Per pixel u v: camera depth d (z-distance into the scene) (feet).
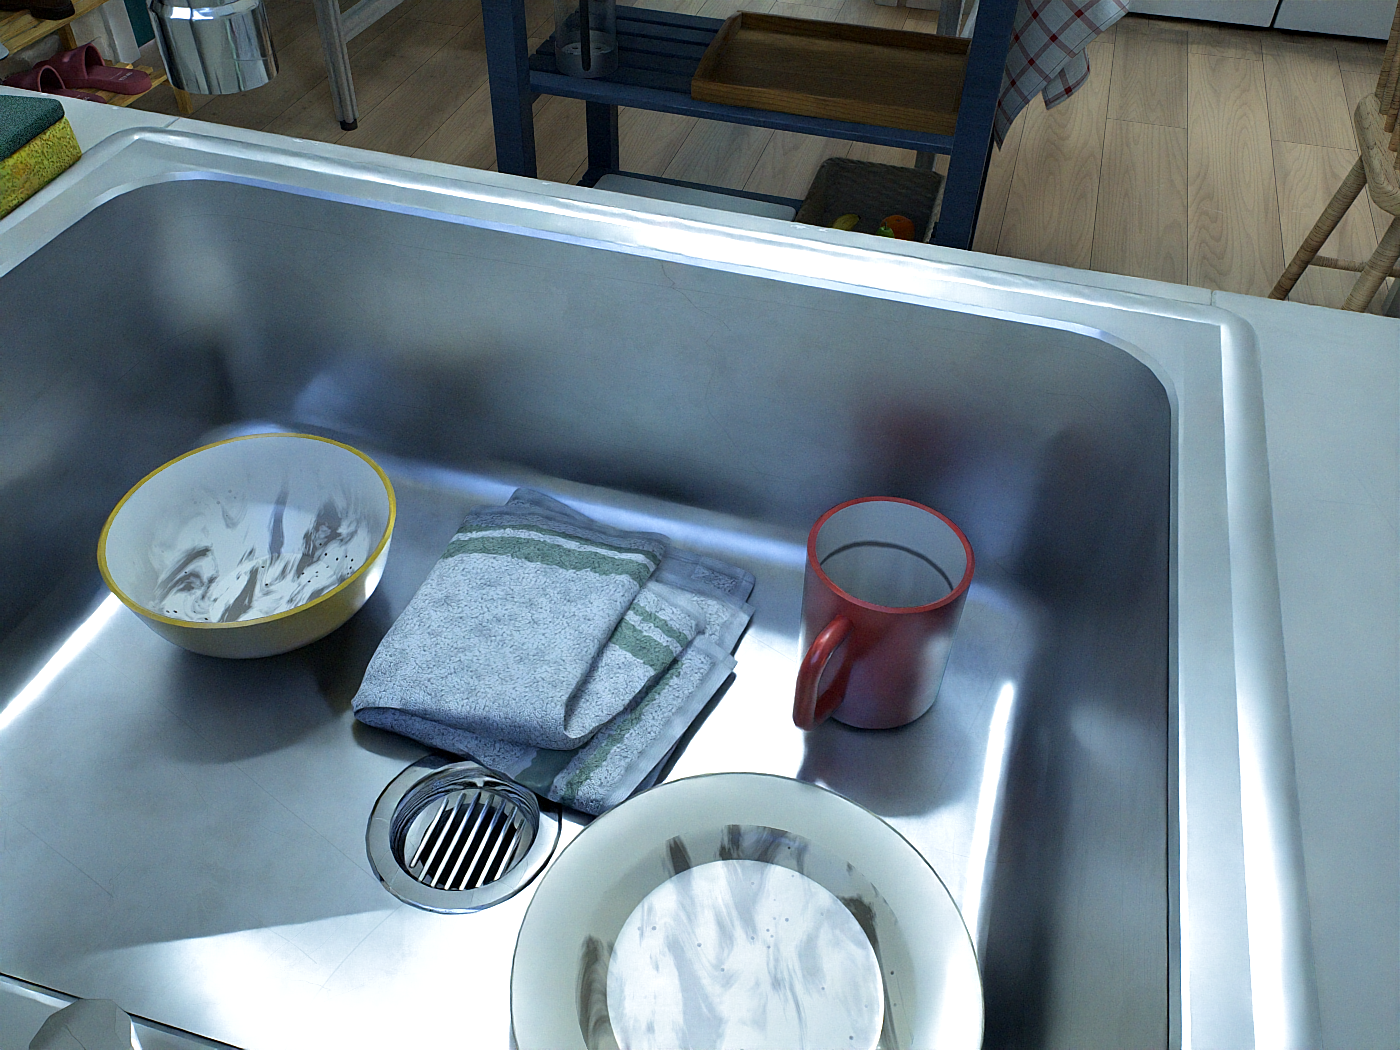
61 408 2.134
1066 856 1.679
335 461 2.279
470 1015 1.701
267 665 2.149
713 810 1.891
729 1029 1.678
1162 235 8.040
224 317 2.395
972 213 5.770
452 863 2.047
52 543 2.164
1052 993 1.560
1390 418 1.776
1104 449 1.987
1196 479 1.656
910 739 2.062
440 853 2.015
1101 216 8.210
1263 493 1.631
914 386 2.071
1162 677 1.434
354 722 2.063
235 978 1.734
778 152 8.801
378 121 9.006
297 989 1.724
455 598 2.136
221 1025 1.686
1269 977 1.136
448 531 2.408
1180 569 1.530
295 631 2.002
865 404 2.121
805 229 2.140
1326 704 1.387
